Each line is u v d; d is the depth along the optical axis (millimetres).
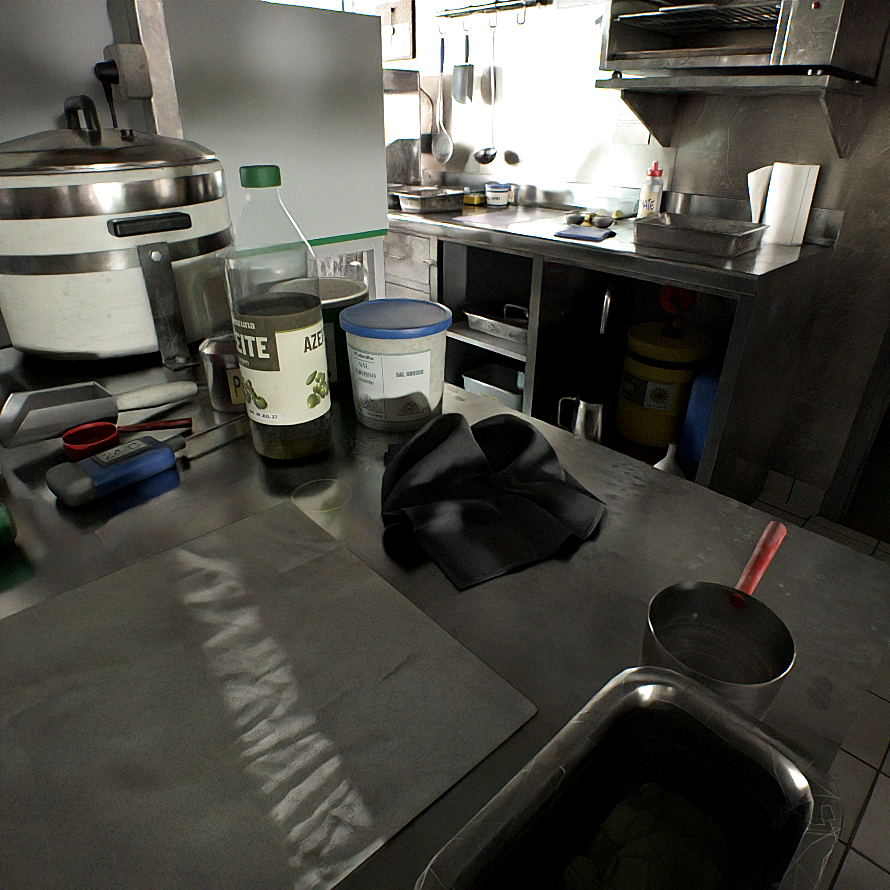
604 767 282
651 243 1649
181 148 802
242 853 275
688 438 1971
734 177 1900
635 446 2090
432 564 466
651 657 343
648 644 346
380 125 1708
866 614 416
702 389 1877
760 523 513
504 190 2304
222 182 875
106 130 794
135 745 324
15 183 690
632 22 1635
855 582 446
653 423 2051
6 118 1106
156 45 993
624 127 2096
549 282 1873
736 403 1583
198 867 269
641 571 459
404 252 2253
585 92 2159
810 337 1899
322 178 1639
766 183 1723
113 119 1008
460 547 480
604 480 575
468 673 371
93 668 370
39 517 514
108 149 728
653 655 340
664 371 1956
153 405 692
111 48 962
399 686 362
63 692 353
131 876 265
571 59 2153
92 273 753
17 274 743
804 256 1578
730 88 1497
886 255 1674
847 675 369
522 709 348
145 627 401
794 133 1735
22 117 1124
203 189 820
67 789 300
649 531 504
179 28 1260
